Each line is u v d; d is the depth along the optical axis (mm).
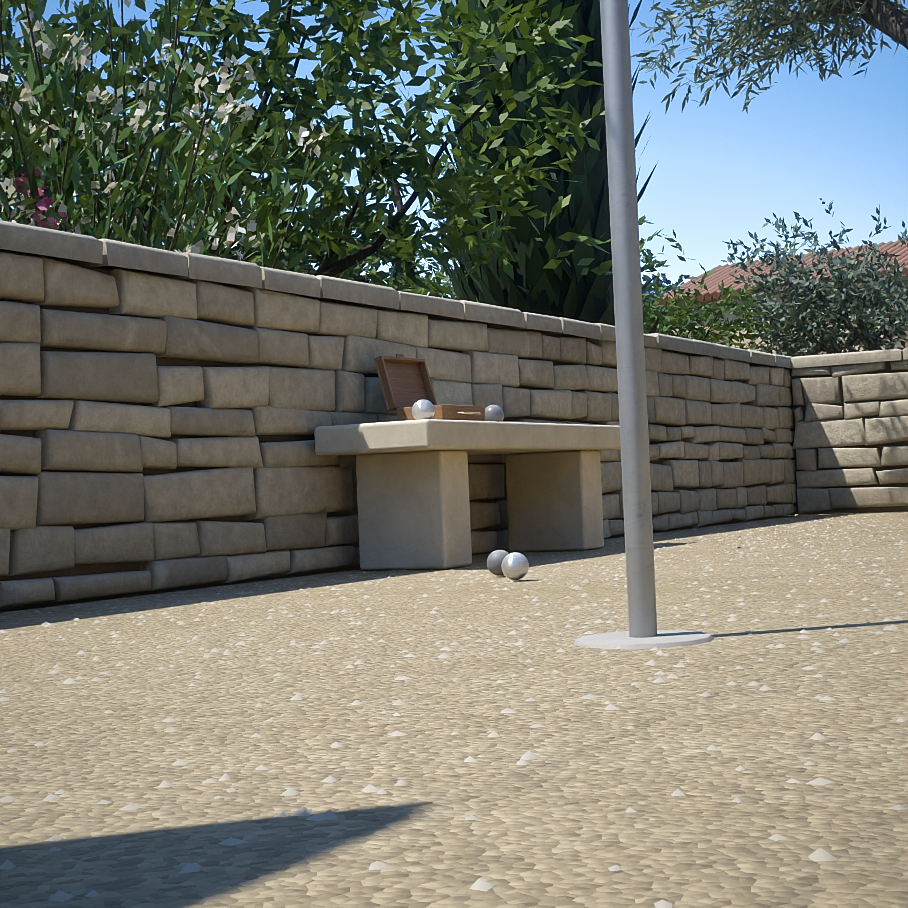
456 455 4939
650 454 7381
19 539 3830
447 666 2210
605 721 1637
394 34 8432
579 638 2455
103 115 6853
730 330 19465
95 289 4104
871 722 1552
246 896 981
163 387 4334
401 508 4923
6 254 3825
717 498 8198
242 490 4609
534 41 9006
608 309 11320
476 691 1925
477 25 9553
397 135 9176
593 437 5716
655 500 7412
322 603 3596
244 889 999
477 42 11501
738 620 2717
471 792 1287
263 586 4352
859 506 9135
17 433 3914
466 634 2681
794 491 9317
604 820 1158
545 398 6416
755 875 978
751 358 8708
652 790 1262
